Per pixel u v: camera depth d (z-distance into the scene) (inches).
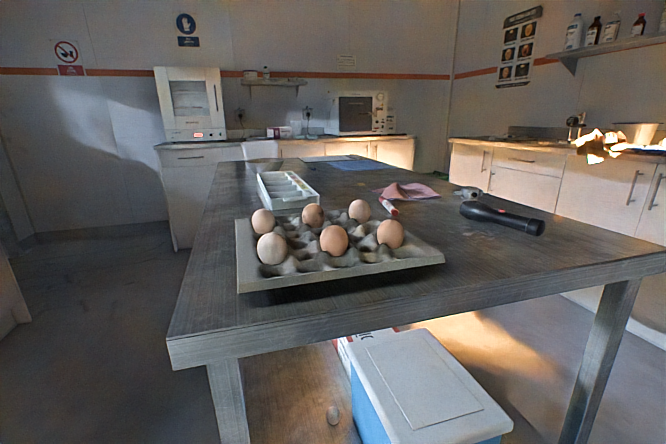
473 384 32.21
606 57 88.41
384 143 123.72
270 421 41.15
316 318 15.99
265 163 50.98
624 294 23.27
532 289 19.69
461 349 64.98
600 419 49.77
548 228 26.68
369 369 34.38
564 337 67.88
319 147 117.35
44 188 119.11
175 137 106.70
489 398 30.59
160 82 100.66
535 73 108.99
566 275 20.14
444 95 150.98
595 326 25.45
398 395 30.97
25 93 109.03
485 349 64.84
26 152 114.22
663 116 78.30
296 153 115.75
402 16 134.60
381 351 36.81
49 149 115.77
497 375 58.35
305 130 136.17
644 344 65.56
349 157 72.11
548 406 52.05
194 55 118.82
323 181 47.15
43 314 79.09
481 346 65.70
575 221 28.27
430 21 138.40
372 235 22.02
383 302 16.89
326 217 26.72
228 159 110.02
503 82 121.91
